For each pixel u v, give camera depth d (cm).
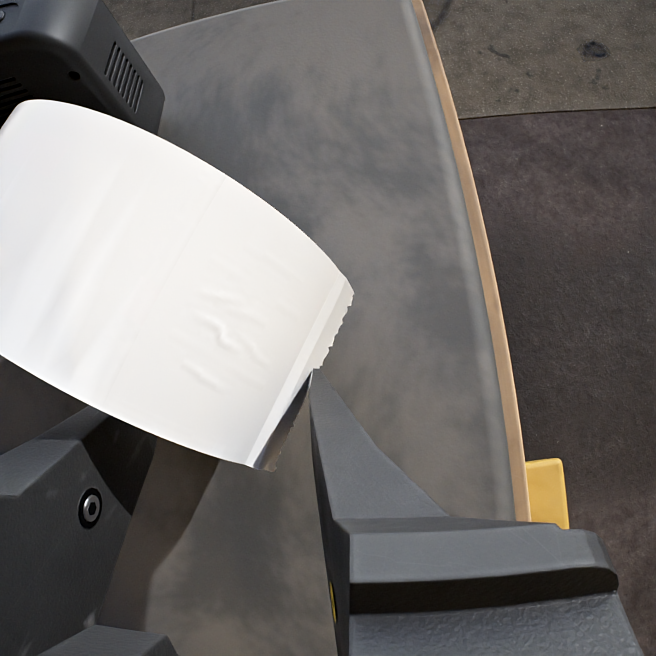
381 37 21.3
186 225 9.1
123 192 8.7
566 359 88.4
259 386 10.8
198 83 22.2
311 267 11.0
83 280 8.5
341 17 22.0
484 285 20.7
